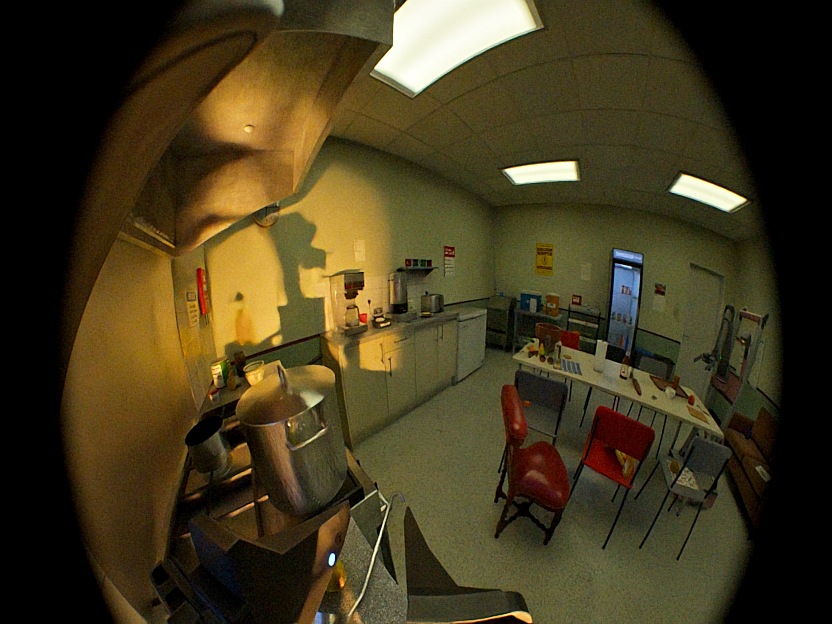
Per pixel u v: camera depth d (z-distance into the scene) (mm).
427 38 703
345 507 101
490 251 4442
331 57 376
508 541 1152
